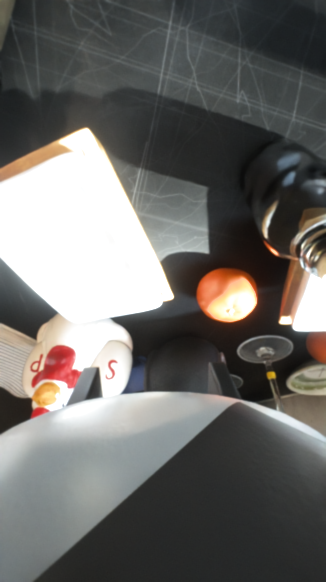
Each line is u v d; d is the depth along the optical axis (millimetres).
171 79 119
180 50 112
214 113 128
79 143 110
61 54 115
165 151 143
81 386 57
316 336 241
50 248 172
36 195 137
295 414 375
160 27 107
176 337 292
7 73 122
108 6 103
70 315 192
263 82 118
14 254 152
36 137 142
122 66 117
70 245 169
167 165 149
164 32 108
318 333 240
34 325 295
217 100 124
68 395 212
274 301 233
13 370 388
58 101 129
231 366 338
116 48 113
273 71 115
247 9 101
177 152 143
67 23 108
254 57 112
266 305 238
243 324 264
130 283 186
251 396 414
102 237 162
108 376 235
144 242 149
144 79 120
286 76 116
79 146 111
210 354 238
